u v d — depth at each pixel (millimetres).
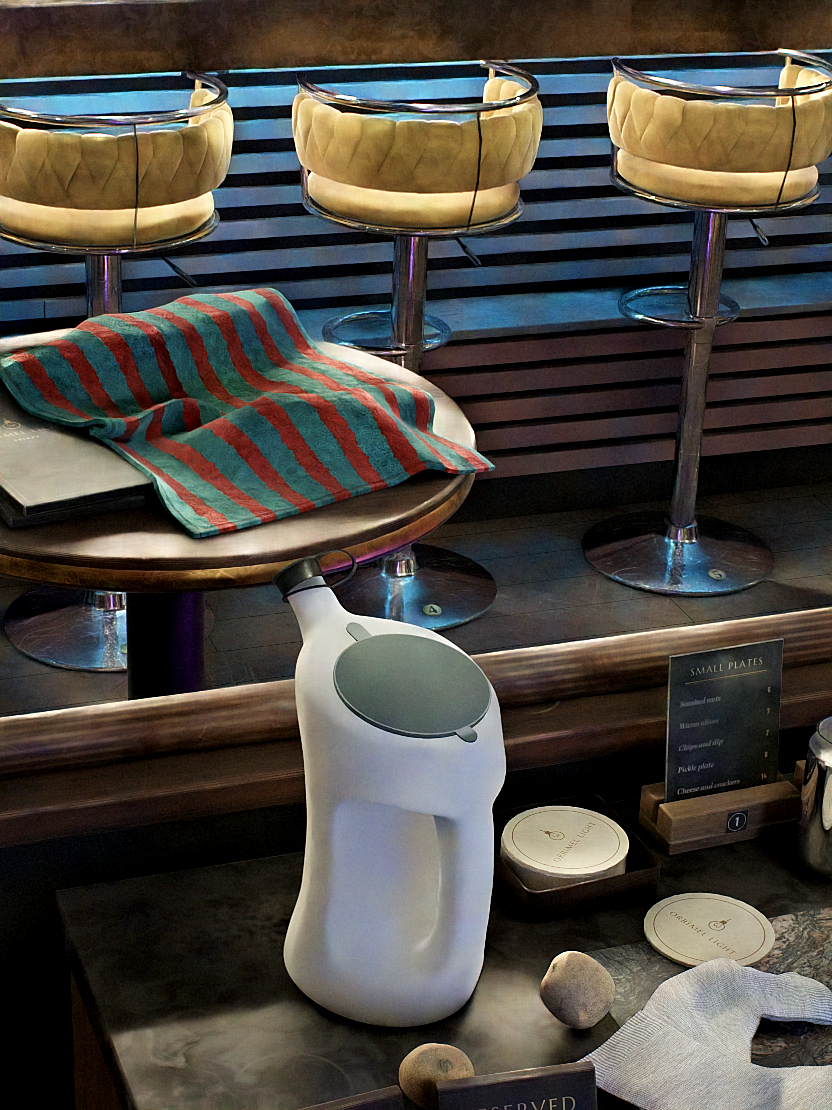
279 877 1628
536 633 3990
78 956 1528
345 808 1410
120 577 1772
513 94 3801
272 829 1690
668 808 1676
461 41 3931
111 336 2049
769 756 1714
